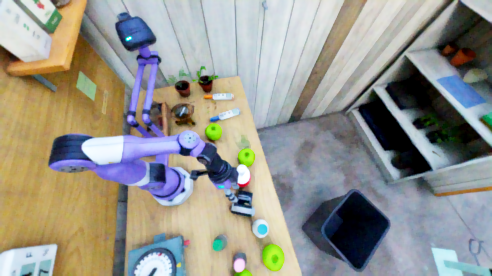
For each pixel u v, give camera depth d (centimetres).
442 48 132.1
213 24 78.4
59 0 47.7
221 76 106.9
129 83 93.5
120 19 47.5
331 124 196.8
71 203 46.1
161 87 101.8
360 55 125.1
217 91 96.6
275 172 167.4
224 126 86.9
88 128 57.6
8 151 35.3
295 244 141.4
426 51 129.1
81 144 31.3
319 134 189.8
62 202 43.8
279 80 125.2
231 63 100.2
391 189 167.3
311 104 170.3
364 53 124.6
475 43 121.7
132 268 55.9
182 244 61.9
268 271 61.6
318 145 183.6
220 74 105.3
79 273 44.1
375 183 169.0
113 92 76.4
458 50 130.6
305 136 187.5
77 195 48.3
